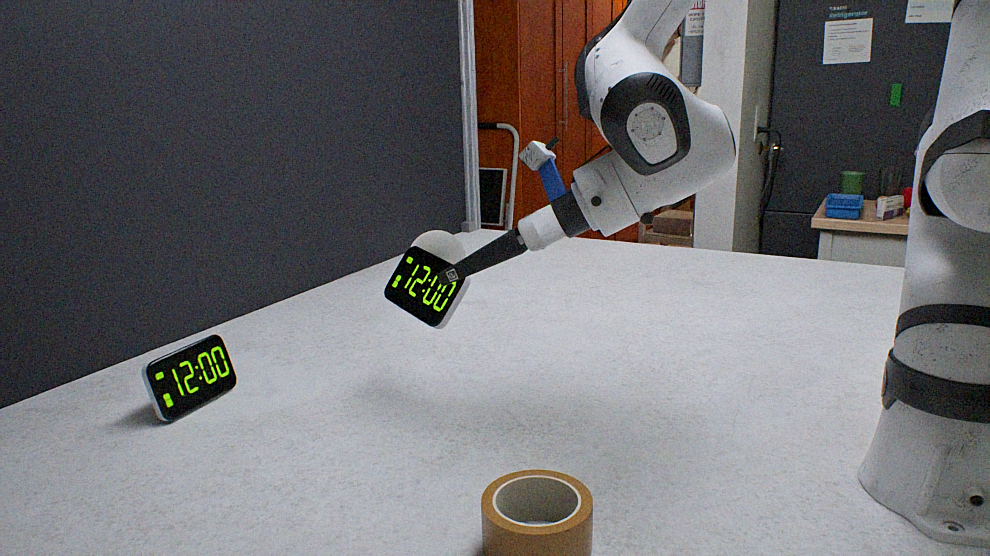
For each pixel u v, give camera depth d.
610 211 0.796
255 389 0.981
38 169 0.948
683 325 1.183
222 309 1.250
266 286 1.335
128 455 0.813
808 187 2.440
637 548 0.633
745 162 2.209
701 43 2.177
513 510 0.666
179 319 1.173
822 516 0.670
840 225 2.009
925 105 2.208
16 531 0.676
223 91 1.198
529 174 3.316
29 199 0.942
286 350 1.120
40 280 0.967
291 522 0.683
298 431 0.860
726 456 0.779
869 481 0.704
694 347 1.088
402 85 1.630
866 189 2.353
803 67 2.350
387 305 1.328
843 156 2.361
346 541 0.653
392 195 1.645
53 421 0.900
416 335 1.170
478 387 0.969
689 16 2.171
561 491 0.657
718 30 2.032
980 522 0.635
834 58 2.298
